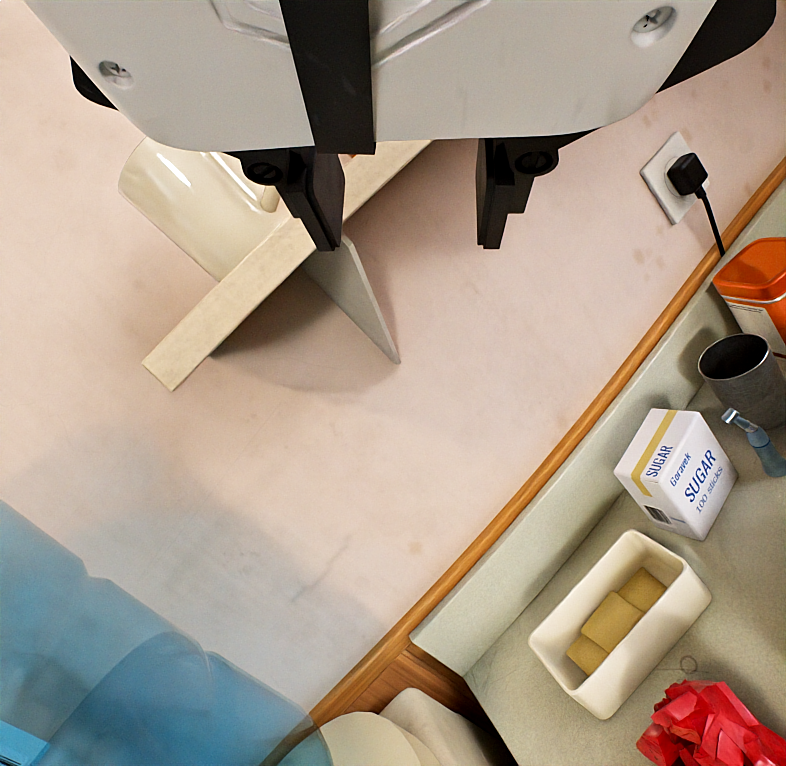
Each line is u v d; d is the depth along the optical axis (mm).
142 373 397
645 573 420
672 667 353
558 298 504
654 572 420
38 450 378
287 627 456
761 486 406
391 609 486
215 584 432
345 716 418
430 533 489
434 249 459
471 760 393
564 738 371
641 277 535
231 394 420
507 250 481
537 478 507
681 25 58
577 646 414
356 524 465
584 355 521
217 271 287
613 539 486
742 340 451
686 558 410
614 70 65
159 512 412
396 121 78
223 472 425
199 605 430
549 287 500
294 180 124
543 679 423
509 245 482
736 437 461
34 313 368
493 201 123
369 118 76
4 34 342
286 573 450
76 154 364
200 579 428
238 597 439
